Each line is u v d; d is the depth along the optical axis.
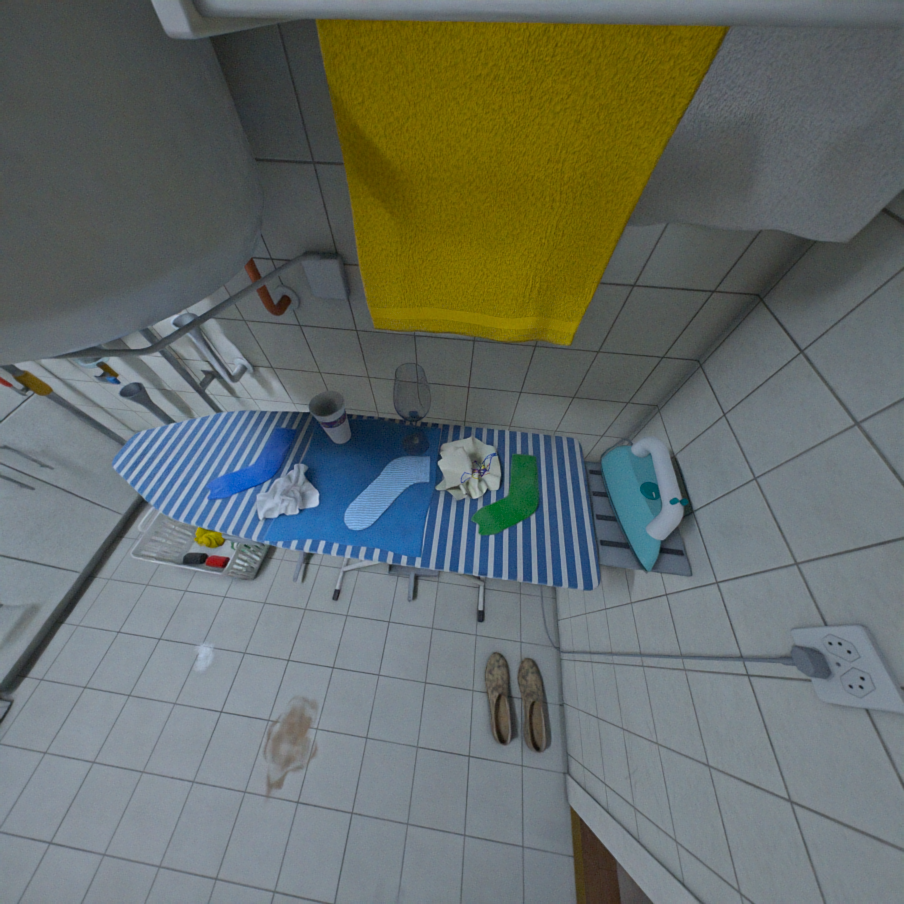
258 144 0.478
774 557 0.482
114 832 1.010
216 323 0.783
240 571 1.314
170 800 1.050
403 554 0.615
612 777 0.832
